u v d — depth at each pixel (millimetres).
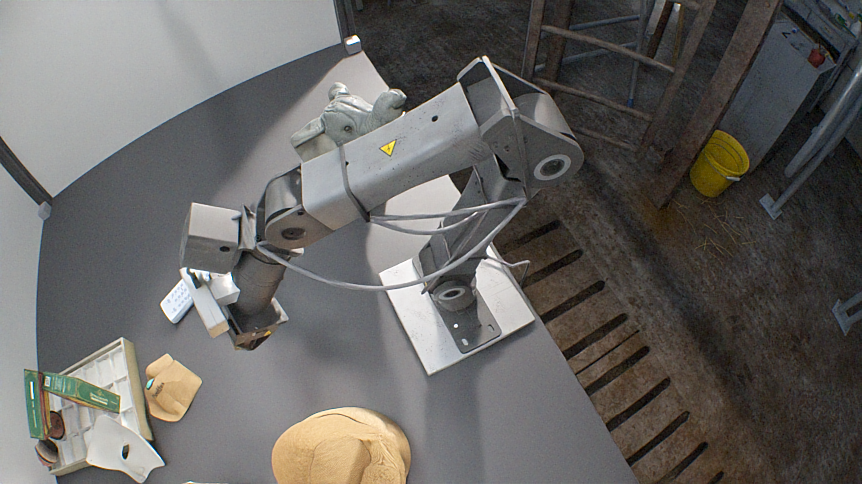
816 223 1864
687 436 1371
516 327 676
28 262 690
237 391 628
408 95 2250
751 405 1402
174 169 868
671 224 1846
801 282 1678
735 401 1420
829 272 1700
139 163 886
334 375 648
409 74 2345
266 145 888
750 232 1827
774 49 1449
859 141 2152
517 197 402
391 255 752
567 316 1638
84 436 534
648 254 1768
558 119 364
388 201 807
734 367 1494
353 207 372
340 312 700
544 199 1907
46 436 410
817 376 1422
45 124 678
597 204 1896
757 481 1227
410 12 2722
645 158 2043
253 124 925
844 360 1438
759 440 1319
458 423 613
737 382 1460
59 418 513
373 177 349
